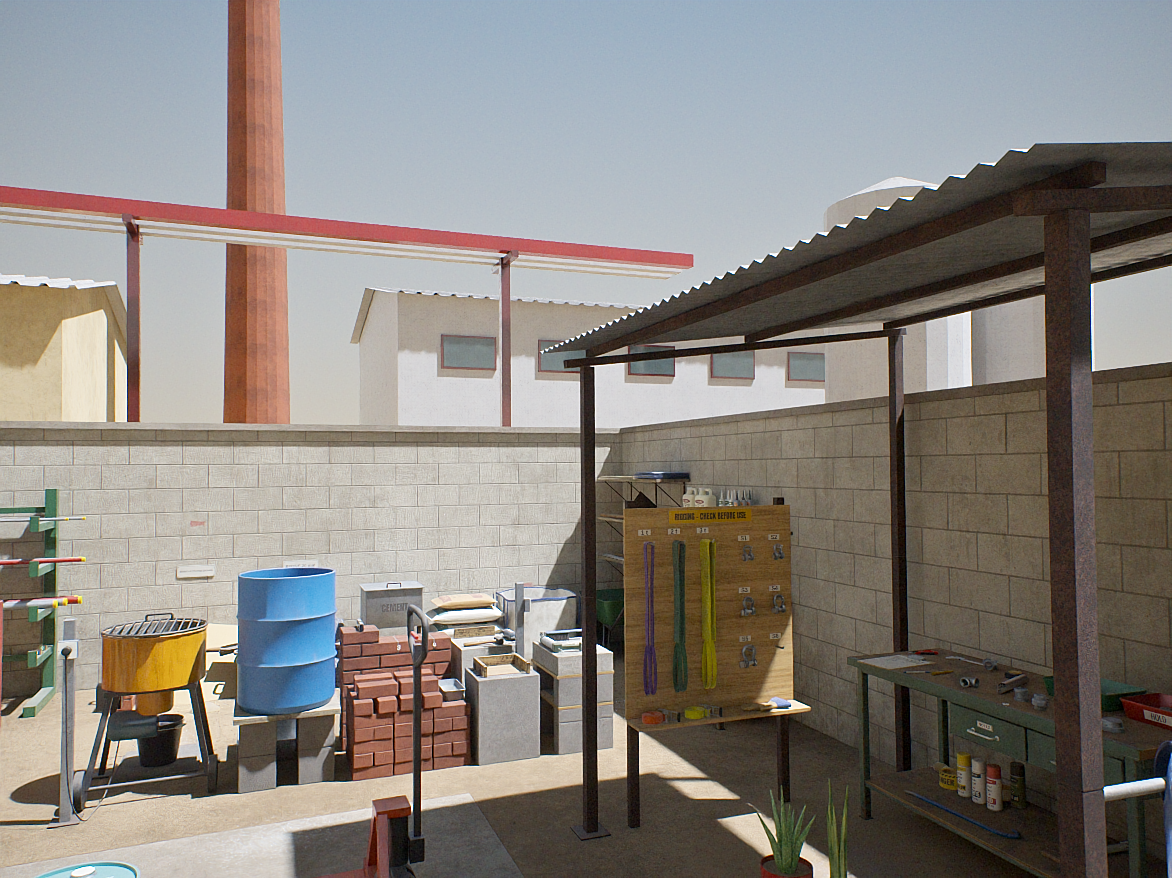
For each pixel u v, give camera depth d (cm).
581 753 556.1
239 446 785.3
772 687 471.7
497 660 574.3
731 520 464.9
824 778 510.4
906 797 429.1
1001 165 178.3
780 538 476.0
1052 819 404.1
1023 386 437.4
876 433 543.8
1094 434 404.6
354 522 819.9
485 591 864.0
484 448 867.2
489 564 866.1
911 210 209.1
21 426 723.7
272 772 501.5
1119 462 393.2
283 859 411.7
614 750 561.5
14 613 721.5
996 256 300.9
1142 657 383.8
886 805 470.4
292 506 800.3
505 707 541.7
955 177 183.6
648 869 396.7
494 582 867.6
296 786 505.0
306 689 503.7
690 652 454.3
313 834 438.8
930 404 500.7
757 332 469.8
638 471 882.2
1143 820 316.3
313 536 806.3
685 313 343.1
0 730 627.7
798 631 621.6
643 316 343.4
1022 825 397.1
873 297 376.1
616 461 918.9
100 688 525.0
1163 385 374.9
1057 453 179.9
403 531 836.2
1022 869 398.1
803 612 615.9
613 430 915.3
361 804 476.4
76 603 711.9
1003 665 440.2
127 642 489.6
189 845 429.3
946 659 453.5
